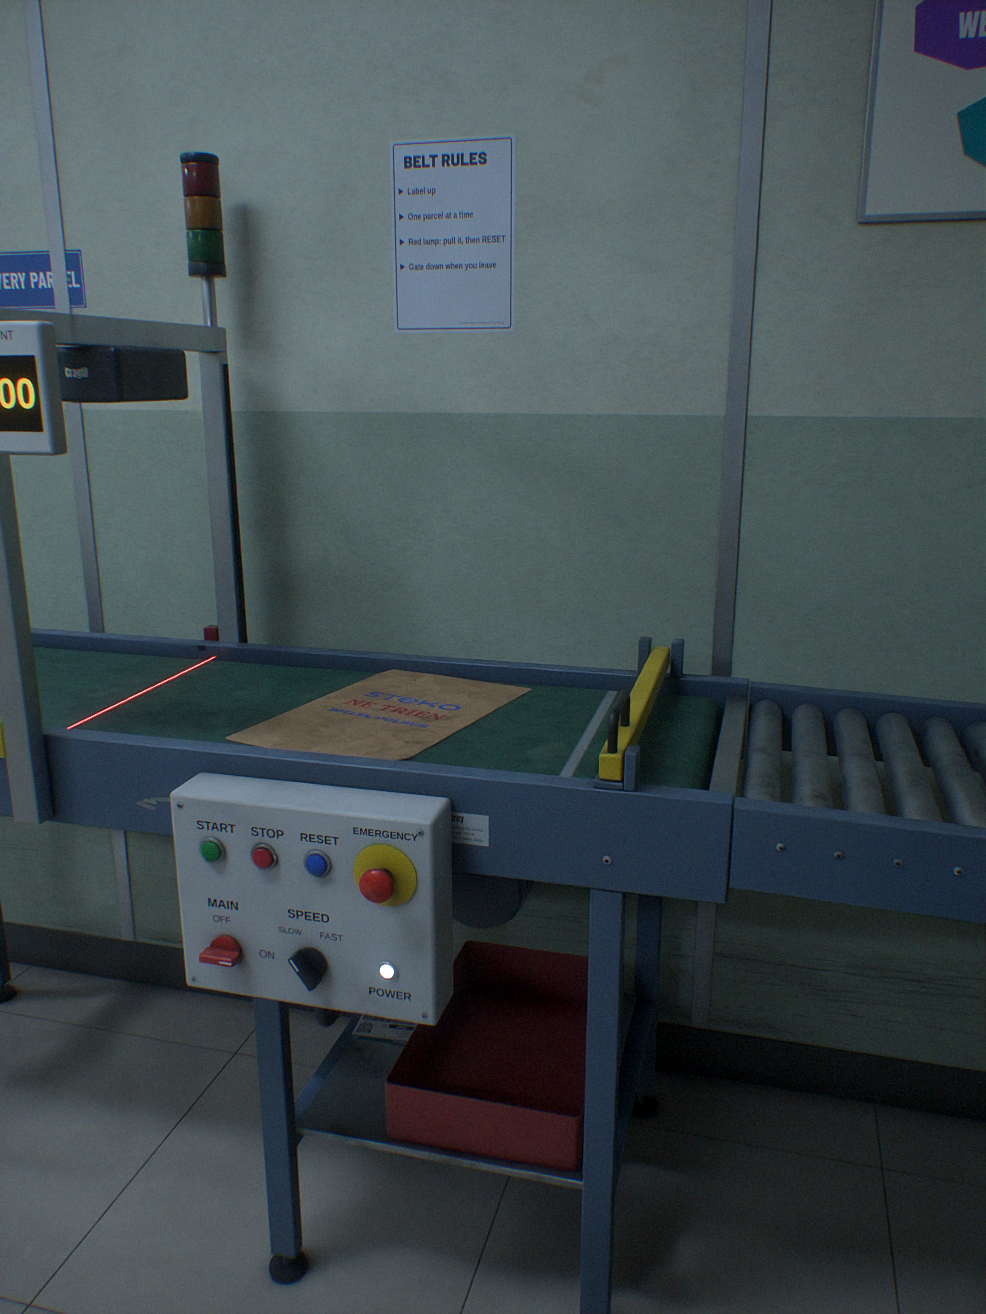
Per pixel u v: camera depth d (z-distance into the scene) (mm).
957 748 1440
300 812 1237
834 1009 1890
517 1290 1522
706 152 1586
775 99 1545
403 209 1723
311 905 1267
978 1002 1817
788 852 1175
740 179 1581
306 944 1284
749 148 1567
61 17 1790
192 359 1888
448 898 1279
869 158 1529
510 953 1811
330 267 1780
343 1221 1646
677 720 1516
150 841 2190
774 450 1671
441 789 1268
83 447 1988
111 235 1868
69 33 1793
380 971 1262
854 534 1672
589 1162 1353
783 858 1178
